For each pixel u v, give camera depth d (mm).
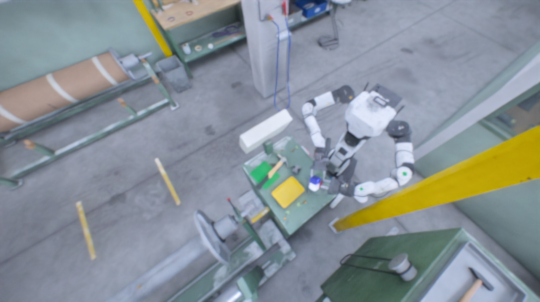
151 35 2877
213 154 2629
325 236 2188
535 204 1687
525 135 508
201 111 2952
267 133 1274
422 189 821
